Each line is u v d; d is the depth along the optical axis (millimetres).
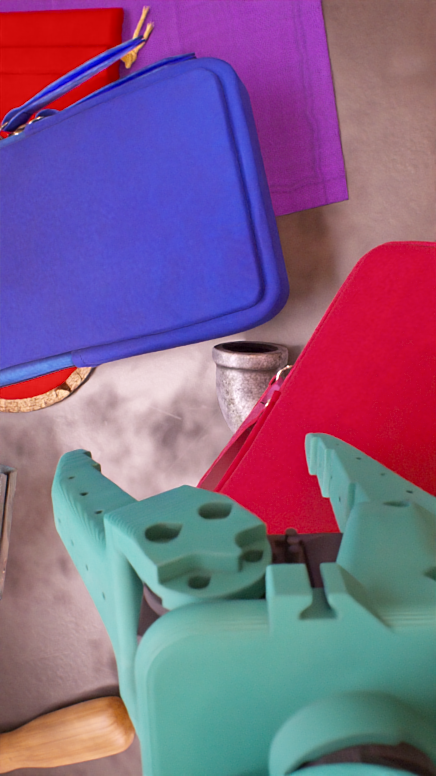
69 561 328
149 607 91
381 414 189
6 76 300
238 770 84
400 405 186
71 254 256
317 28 255
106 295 253
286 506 190
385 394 192
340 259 260
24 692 348
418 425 178
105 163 249
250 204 237
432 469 168
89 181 251
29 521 336
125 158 246
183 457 297
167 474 301
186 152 239
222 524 95
